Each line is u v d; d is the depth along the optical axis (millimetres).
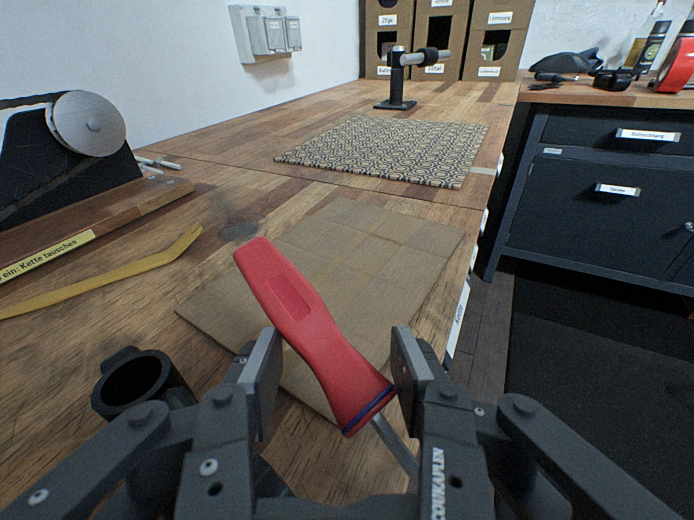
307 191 426
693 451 866
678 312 1279
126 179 426
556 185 1109
